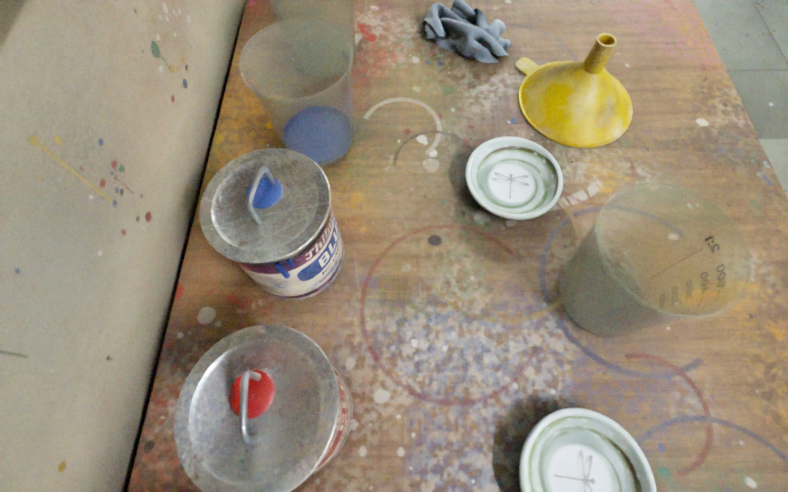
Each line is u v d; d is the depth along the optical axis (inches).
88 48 11.98
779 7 71.44
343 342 14.40
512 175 16.89
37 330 10.16
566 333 14.41
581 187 17.00
